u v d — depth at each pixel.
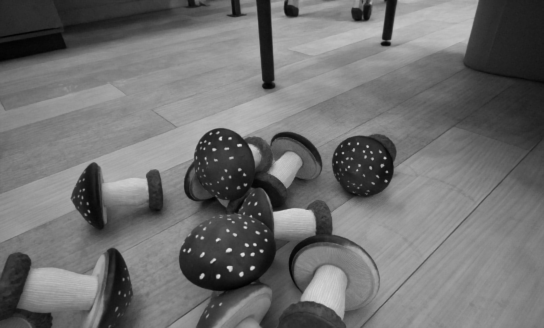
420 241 0.512
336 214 0.570
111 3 2.173
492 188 0.608
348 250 0.372
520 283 0.445
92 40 1.711
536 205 0.566
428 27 1.615
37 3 1.412
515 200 0.578
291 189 0.632
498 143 0.731
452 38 1.436
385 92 0.990
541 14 0.924
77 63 1.384
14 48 1.477
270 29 0.957
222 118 0.896
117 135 0.843
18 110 1.004
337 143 0.762
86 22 2.115
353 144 0.565
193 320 0.423
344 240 0.375
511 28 0.983
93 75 1.245
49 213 0.606
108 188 0.545
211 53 1.415
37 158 0.768
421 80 1.055
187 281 0.471
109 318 0.366
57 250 0.531
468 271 0.464
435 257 0.486
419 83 1.036
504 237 0.511
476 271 0.463
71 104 1.024
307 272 0.406
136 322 0.424
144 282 0.473
